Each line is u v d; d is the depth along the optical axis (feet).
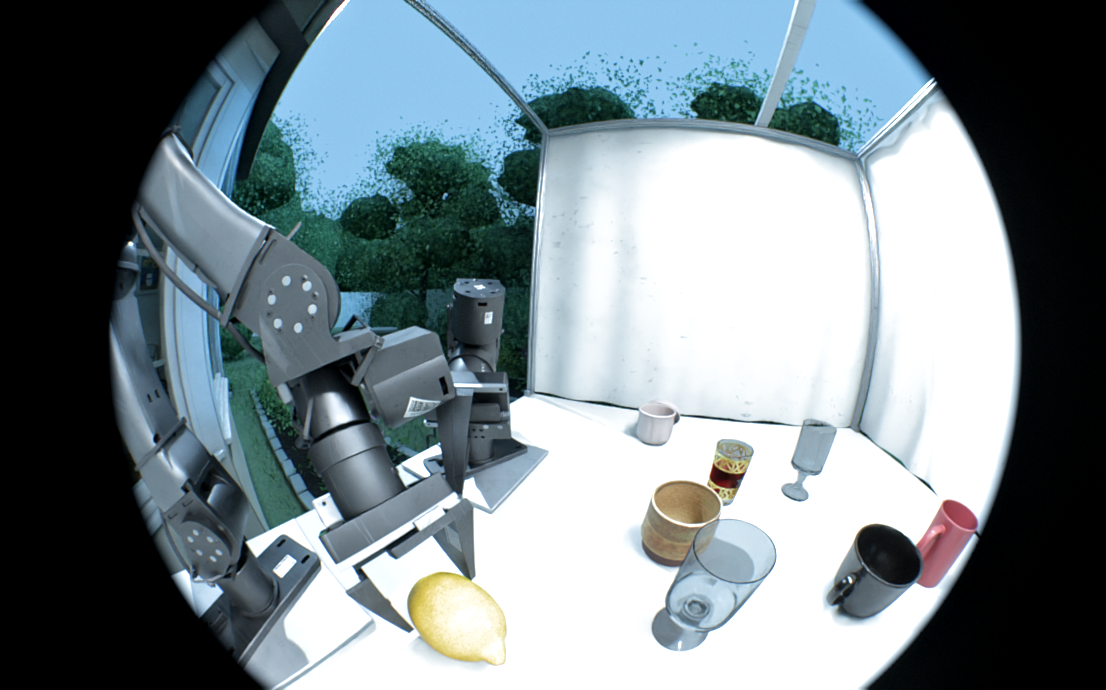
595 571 0.752
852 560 0.329
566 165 2.449
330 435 0.411
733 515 0.973
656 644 0.423
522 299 13.152
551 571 0.748
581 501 1.179
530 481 1.324
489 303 0.924
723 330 2.151
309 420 0.366
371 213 18.158
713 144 1.891
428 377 0.565
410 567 0.644
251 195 8.871
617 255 2.431
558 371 2.768
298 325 0.329
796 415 1.897
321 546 0.557
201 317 1.038
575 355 2.642
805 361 1.839
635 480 1.357
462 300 0.899
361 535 0.320
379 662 0.243
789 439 1.652
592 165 2.329
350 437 0.415
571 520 1.040
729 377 2.175
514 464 1.429
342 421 0.422
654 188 2.178
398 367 0.518
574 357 2.649
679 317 2.275
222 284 0.203
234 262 0.216
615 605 0.594
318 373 0.422
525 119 17.677
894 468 0.816
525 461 1.472
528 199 17.726
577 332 2.606
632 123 2.022
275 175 10.063
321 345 0.368
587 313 2.561
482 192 23.214
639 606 0.581
